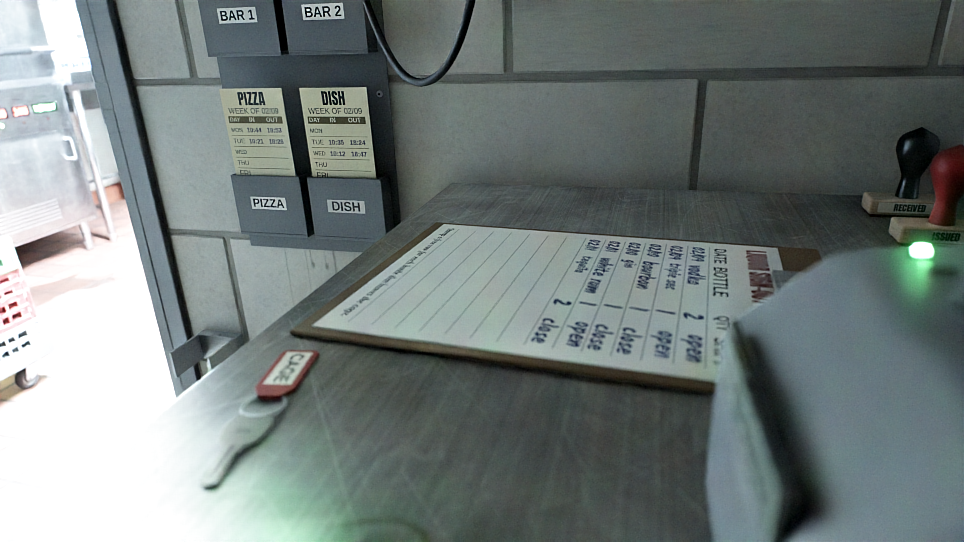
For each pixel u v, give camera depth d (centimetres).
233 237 87.2
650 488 25.0
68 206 321.3
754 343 18.7
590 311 39.3
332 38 69.6
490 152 72.9
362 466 26.8
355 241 81.7
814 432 14.1
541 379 32.8
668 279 43.6
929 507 10.8
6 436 183.4
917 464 11.6
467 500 24.7
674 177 68.6
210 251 88.8
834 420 13.9
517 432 28.7
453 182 75.5
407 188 77.3
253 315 91.1
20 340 200.5
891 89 60.3
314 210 78.4
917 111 60.5
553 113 69.4
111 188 433.1
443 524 23.6
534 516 23.8
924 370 13.1
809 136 63.7
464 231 55.1
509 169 73.1
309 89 72.6
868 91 60.9
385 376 33.6
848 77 61.1
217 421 30.3
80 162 327.0
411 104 73.2
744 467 16.3
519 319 38.5
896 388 13.3
